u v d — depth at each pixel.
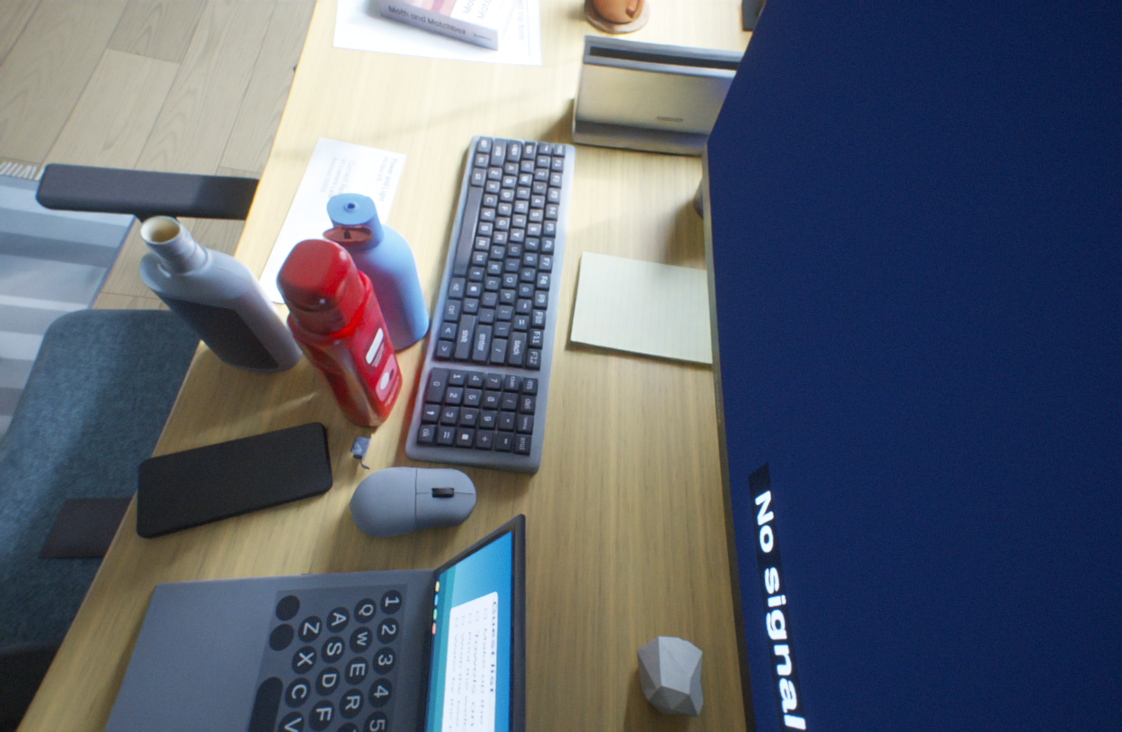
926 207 0.236
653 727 0.483
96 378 0.844
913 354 0.232
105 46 1.764
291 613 0.484
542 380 0.589
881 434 0.246
